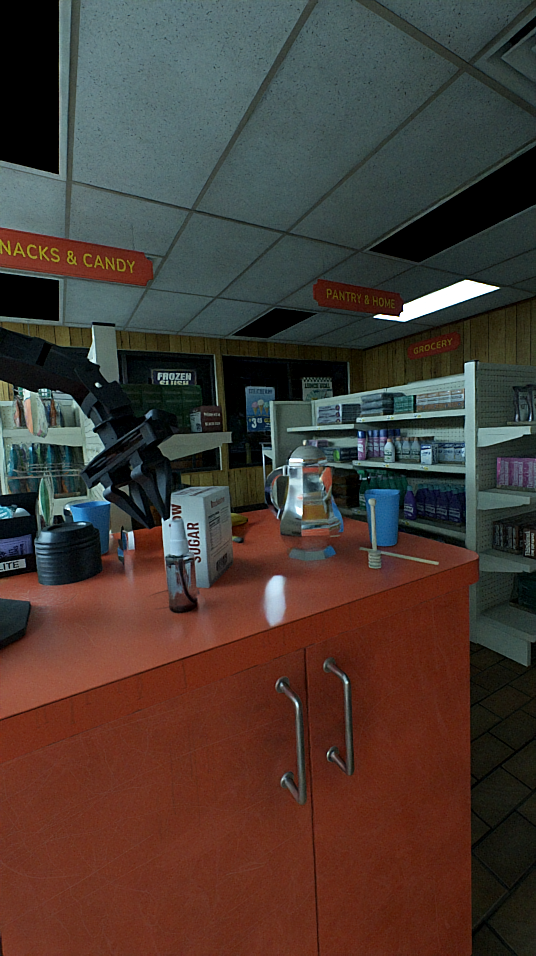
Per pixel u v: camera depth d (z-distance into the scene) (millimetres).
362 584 544
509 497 1695
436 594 576
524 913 845
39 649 416
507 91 1448
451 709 643
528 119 1597
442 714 631
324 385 5883
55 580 600
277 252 2665
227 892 450
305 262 2847
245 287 3276
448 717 640
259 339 5143
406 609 576
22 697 339
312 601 498
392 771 579
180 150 1667
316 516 638
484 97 1476
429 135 1656
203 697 423
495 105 1517
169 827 412
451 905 671
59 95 1364
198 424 1126
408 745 594
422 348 5137
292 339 5237
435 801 634
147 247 2501
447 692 635
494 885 898
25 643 430
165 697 381
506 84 1423
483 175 1924
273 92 1408
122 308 3648
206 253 2628
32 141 1566
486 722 1385
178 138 1600
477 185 2011
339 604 486
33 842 349
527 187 2051
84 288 3125
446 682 632
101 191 1915
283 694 475
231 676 439
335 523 652
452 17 1178
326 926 530
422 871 627
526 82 1429
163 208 2084
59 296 3237
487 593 1924
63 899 364
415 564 611
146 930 405
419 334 5169
